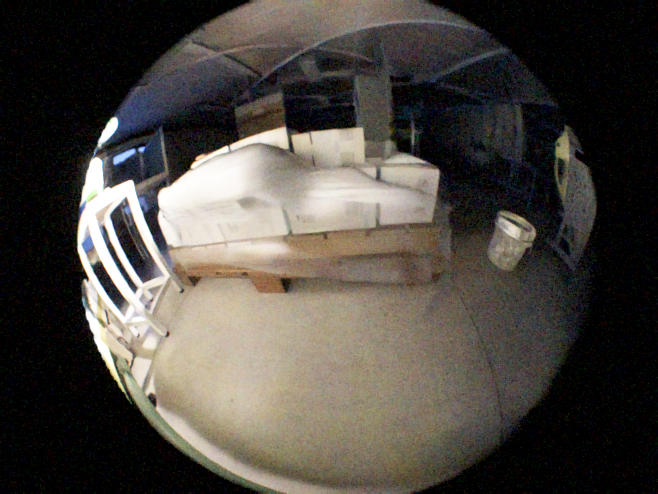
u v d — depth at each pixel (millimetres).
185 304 508
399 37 816
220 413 169
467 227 877
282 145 491
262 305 533
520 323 270
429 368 293
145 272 736
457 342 331
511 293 391
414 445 114
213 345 367
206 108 2010
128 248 1173
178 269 540
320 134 474
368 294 549
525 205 1355
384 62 1207
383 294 540
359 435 172
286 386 292
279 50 1160
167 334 333
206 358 318
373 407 236
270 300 554
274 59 1430
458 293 480
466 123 2455
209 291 592
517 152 1288
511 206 1259
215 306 518
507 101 1158
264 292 584
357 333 426
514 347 217
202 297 556
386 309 486
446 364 287
